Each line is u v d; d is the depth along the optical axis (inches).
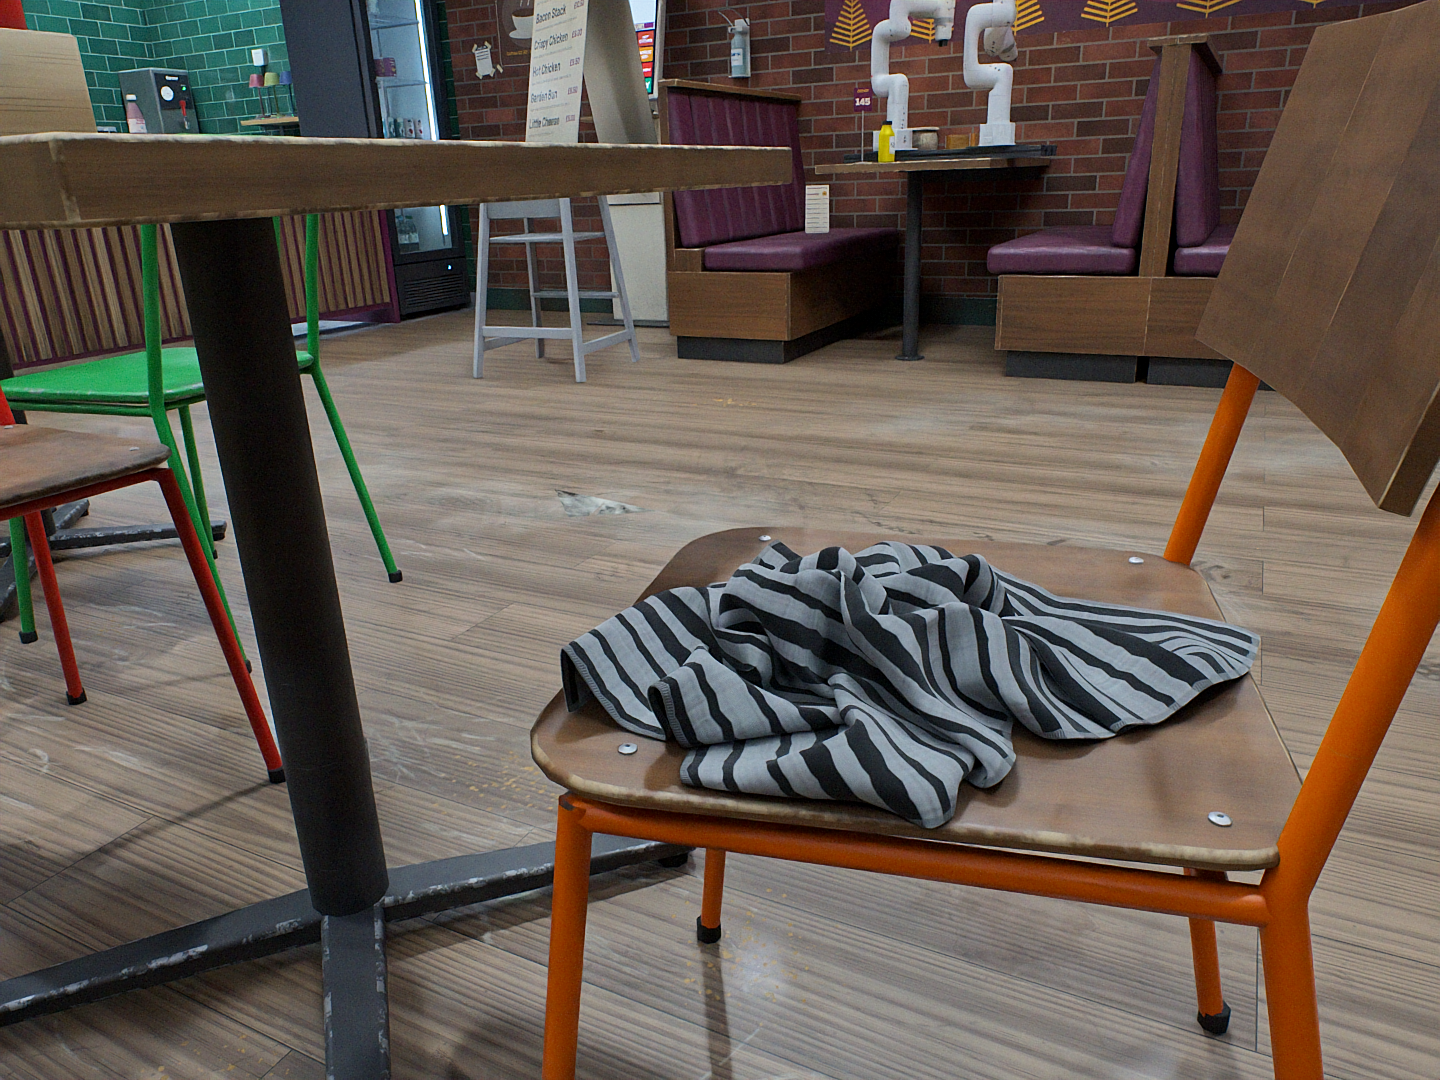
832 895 42.23
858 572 23.42
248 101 257.70
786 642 21.31
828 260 161.55
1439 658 60.01
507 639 67.00
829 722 20.70
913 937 39.76
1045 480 96.38
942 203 187.39
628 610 23.06
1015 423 117.96
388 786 51.06
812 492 95.35
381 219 216.33
